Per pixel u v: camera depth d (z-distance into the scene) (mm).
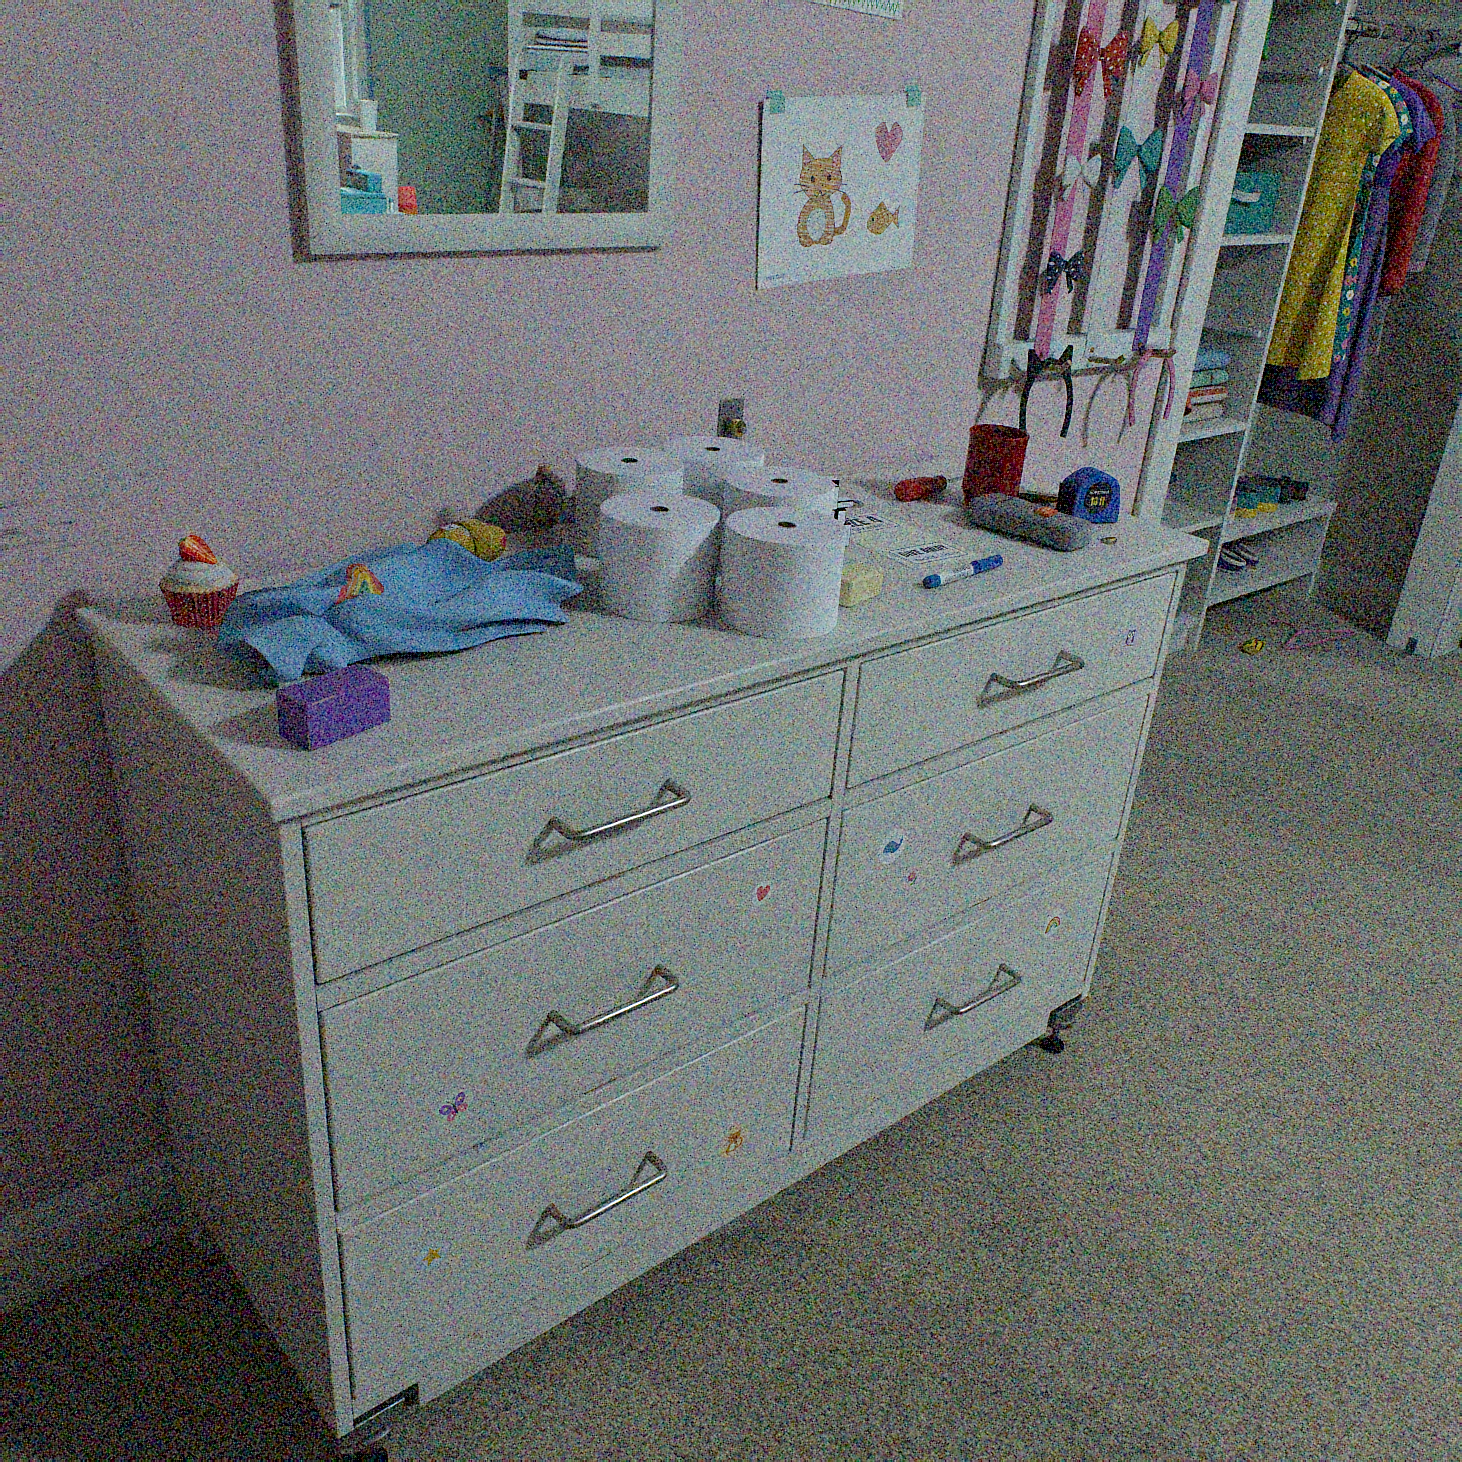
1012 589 1498
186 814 1188
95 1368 1470
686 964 1386
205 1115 1410
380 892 1093
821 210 1698
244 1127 1298
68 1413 1420
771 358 1740
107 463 1258
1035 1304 1634
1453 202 3517
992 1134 1895
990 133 1841
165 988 1408
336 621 1179
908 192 1780
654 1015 1384
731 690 1246
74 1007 1451
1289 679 3490
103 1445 1391
